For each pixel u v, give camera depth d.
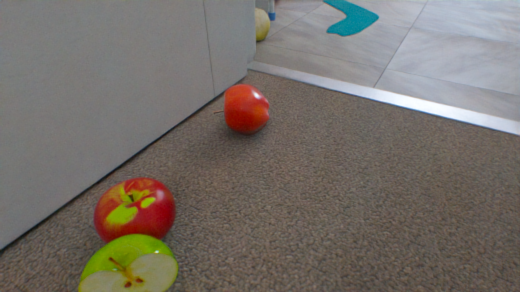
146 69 0.376
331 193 0.359
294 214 0.335
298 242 0.307
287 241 0.308
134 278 0.240
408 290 0.269
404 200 0.350
